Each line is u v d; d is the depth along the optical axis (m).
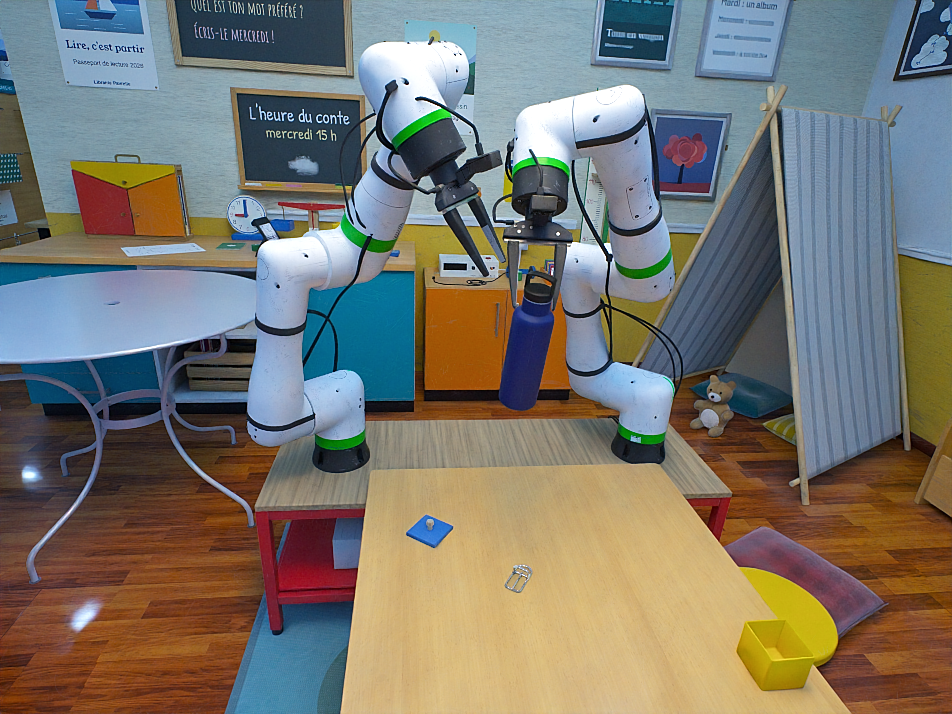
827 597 1.536
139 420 1.732
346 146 2.663
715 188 2.946
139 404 2.514
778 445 2.545
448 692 0.787
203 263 2.233
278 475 1.404
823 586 1.572
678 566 1.050
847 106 2.879
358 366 2.502
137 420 1.728
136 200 2.479
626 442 1.541
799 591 1.287
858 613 1.529
